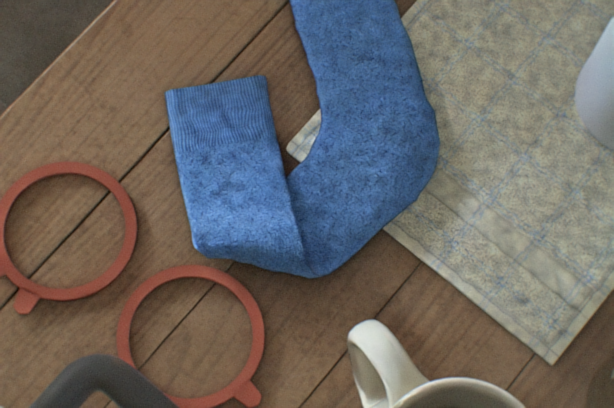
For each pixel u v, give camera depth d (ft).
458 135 3.075
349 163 3.017
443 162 3.054
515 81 3.122
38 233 2.988
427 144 3.037
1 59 5.959
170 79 3.113
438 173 3.045
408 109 3.061
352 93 3.072
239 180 2.988
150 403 1.770
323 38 3.122
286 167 3.053
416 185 3.006
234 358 2.911
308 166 3.014
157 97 3.098
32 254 2.973
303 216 2.988
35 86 3.099
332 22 3.139
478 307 2.961
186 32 3.152
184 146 3.033
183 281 2.962
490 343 2.937
